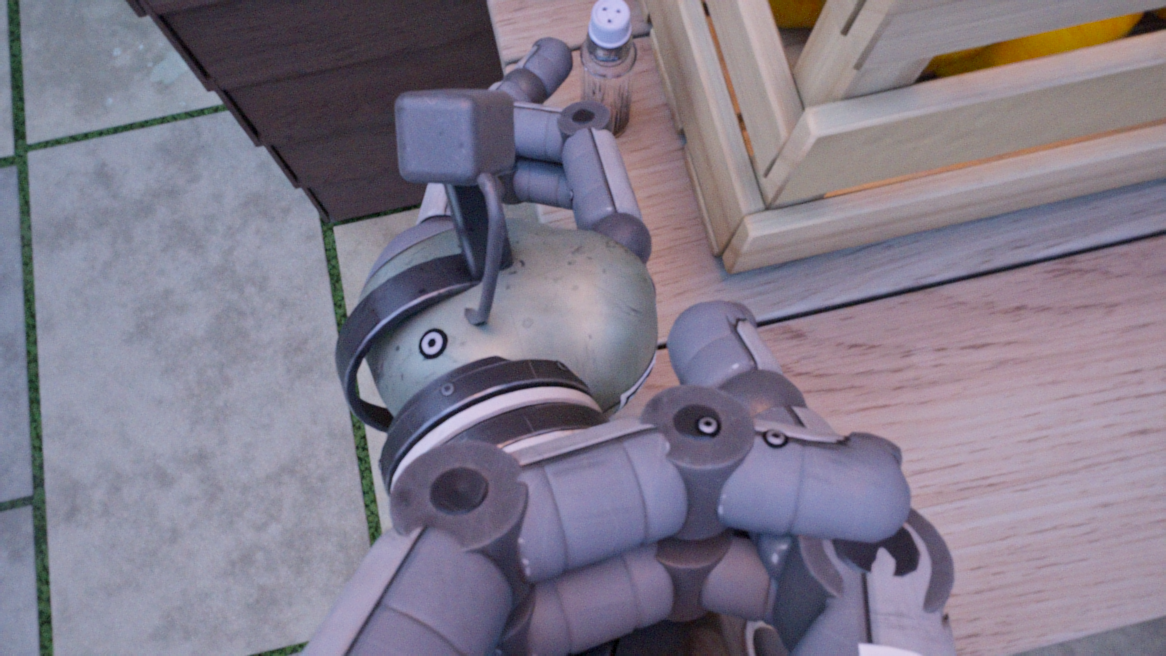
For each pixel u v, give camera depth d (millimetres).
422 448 163
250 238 1172
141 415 1106
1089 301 306
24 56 1258
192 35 716
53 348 1132
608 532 92
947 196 260
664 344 308
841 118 185
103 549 1059
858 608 87
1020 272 309
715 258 312
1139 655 1010
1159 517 285
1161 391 296
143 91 1239
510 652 101
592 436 98
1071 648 1013
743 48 219
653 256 313
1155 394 296
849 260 311
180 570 1051
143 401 1111
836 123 185
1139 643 1014
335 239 1173
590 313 184
